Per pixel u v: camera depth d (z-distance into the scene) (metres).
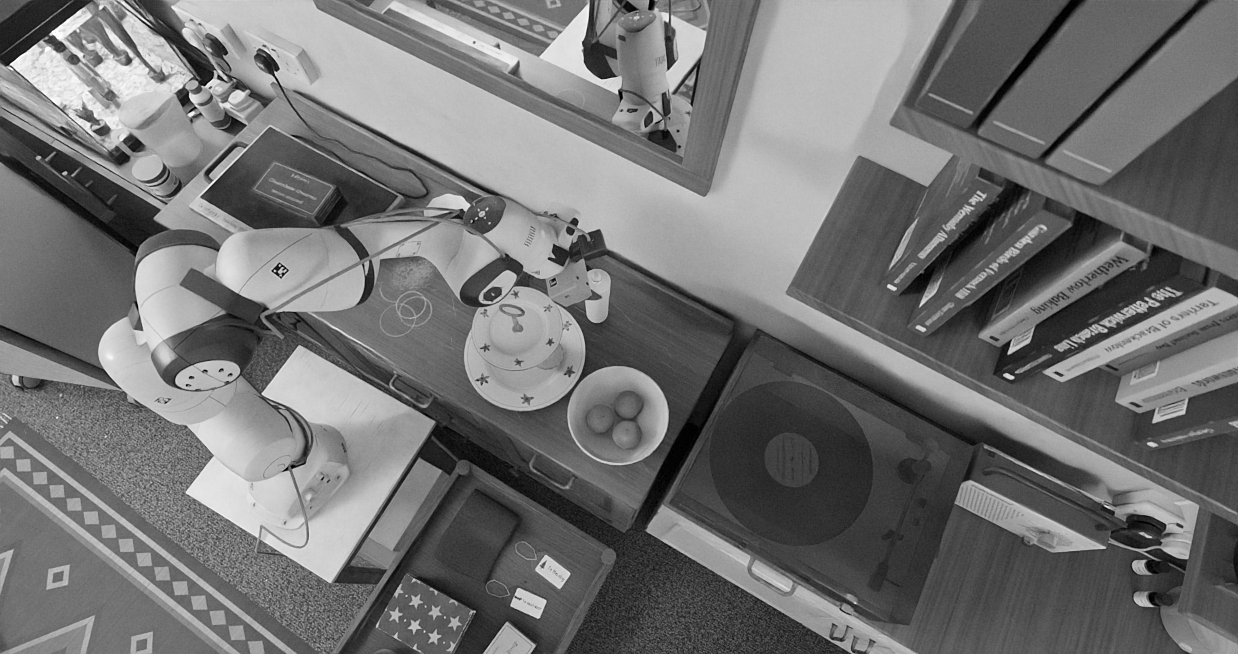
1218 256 0.432
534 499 2.023
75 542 1.935
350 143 1.553
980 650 1.163
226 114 1.643
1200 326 0.597
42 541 1.934
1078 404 0.696
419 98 1.295
